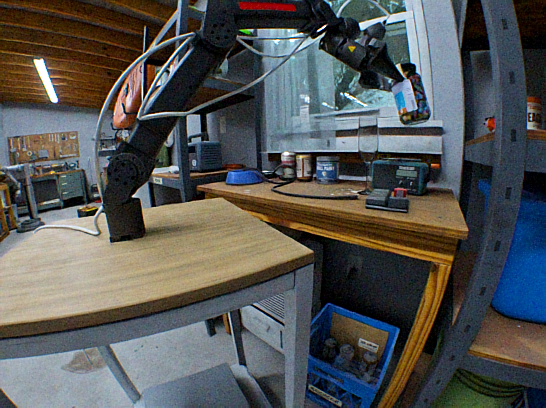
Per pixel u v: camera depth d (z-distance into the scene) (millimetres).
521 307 236
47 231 297
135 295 160
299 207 498
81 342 125
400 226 347
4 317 91
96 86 3107
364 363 681
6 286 126
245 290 209
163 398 439
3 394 83
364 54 379
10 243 1772
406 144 657
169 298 166
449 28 485
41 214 3288
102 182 1581
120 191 259
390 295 808
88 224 349
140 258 229
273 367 797
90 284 165
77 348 123
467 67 456
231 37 286
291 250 254
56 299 132
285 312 276
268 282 223
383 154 723
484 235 230
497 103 191
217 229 332
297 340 266
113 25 1538
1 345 82
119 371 443
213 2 260
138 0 1373
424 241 344
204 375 542
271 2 315
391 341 681
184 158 801
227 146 1402
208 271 208
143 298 157
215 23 270
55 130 3783
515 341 207
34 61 1774
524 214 218
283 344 807
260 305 863
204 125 1468
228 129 1366
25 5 842
